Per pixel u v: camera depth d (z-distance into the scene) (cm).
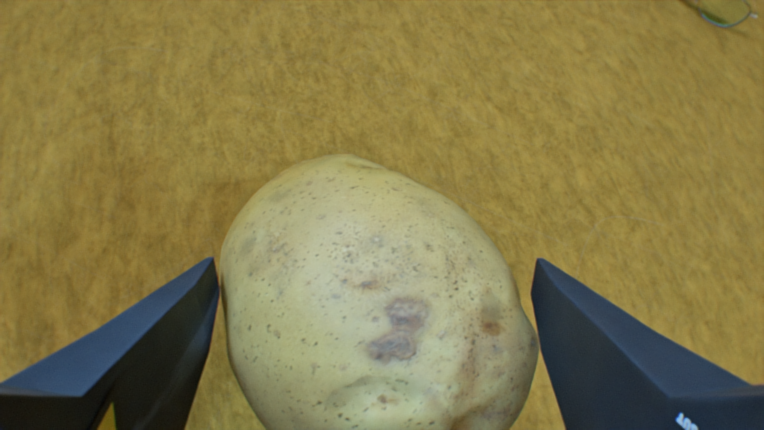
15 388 6.7
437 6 36.5
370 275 10.8
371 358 10.3
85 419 7.1
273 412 11.2
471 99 33.1
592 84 35.2
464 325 10.9
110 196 27.5
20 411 5.7
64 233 26.3
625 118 34.3
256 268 11.5
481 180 30.6
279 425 11.3
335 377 10.3
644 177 32.3
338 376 10.3
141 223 27.1
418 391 10.5
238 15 34.1
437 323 10.7
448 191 30.1
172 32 32.9
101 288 25.3
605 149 32.8
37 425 6.0
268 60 32.6
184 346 10.5
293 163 29.7
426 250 11.2
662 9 40.6
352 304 10.5
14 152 28.0
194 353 11.0
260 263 11.5
